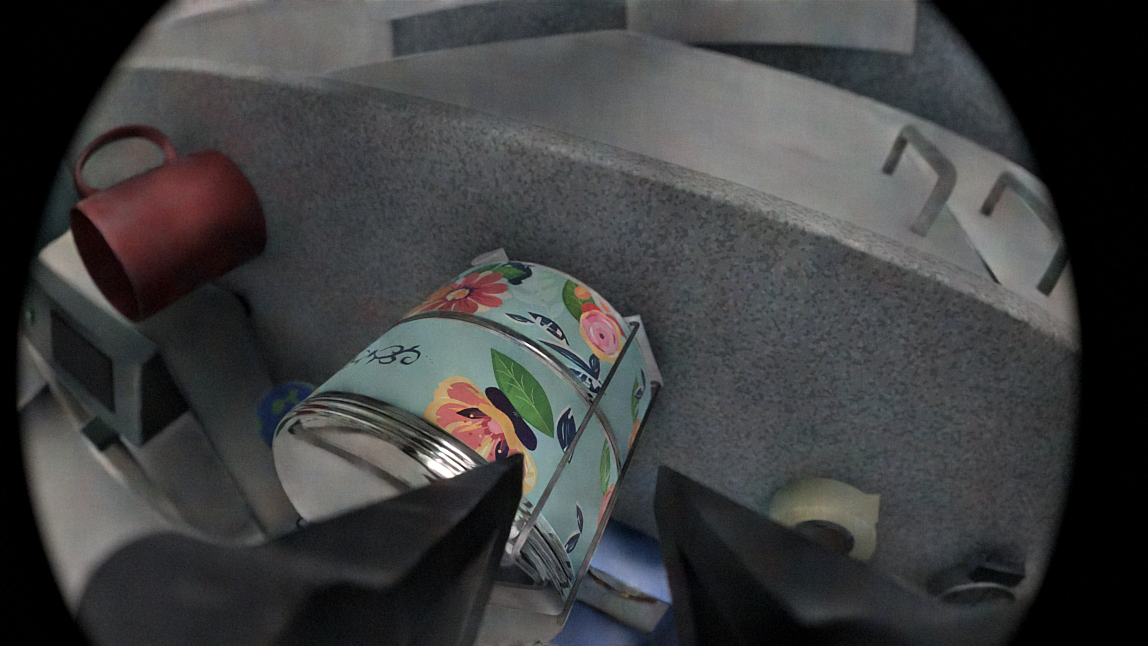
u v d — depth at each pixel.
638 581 0.294
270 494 0.469
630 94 0.367
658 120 0.313
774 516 0.240
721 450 0.253
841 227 0.174
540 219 0.216
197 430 0.357
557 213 0.211
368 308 0.310
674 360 0.231
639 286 0.215
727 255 0.189
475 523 0.070
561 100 0.317
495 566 0.085
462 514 0.064
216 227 0.268
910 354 0.178
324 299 0.326
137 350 0.295
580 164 0.193
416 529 0.058
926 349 0.174
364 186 0.249
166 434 0.330
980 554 0.211
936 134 0.592
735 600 0.057
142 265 0.233
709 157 0.265
